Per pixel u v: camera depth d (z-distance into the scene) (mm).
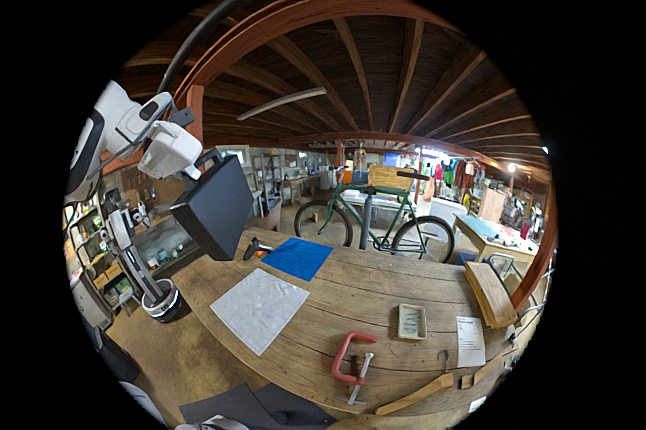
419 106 1169
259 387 536
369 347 287
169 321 830
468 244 1830
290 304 450
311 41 426
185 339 731
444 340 221
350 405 142
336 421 299
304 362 265
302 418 331
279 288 518
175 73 213
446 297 363
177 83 397
